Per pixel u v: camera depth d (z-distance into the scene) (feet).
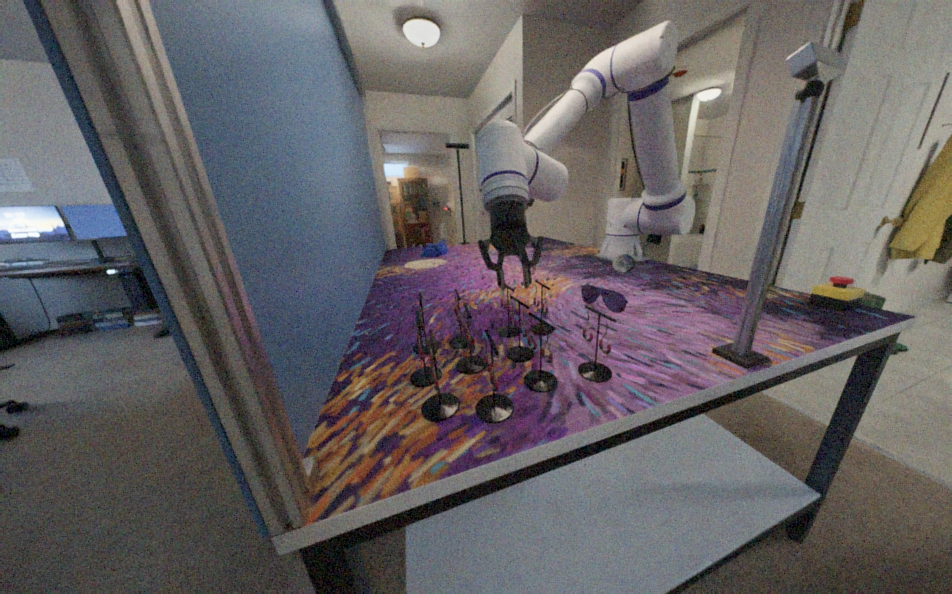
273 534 0.837
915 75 4.426
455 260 4.904
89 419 5.091
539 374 1.557
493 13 6.425
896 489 3.389
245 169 0.980
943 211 6.192
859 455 3.840
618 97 7.322
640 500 2.674
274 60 1.375
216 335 0.666
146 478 3.902
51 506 3.570
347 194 2.771
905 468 3.640
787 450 3.956
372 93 10.431
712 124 16.023
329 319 1.678
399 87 10.213
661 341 1.889
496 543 2.379
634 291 2.920
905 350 6.151
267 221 1.086
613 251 4.292
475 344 1.944
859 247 5.400
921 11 4.054
